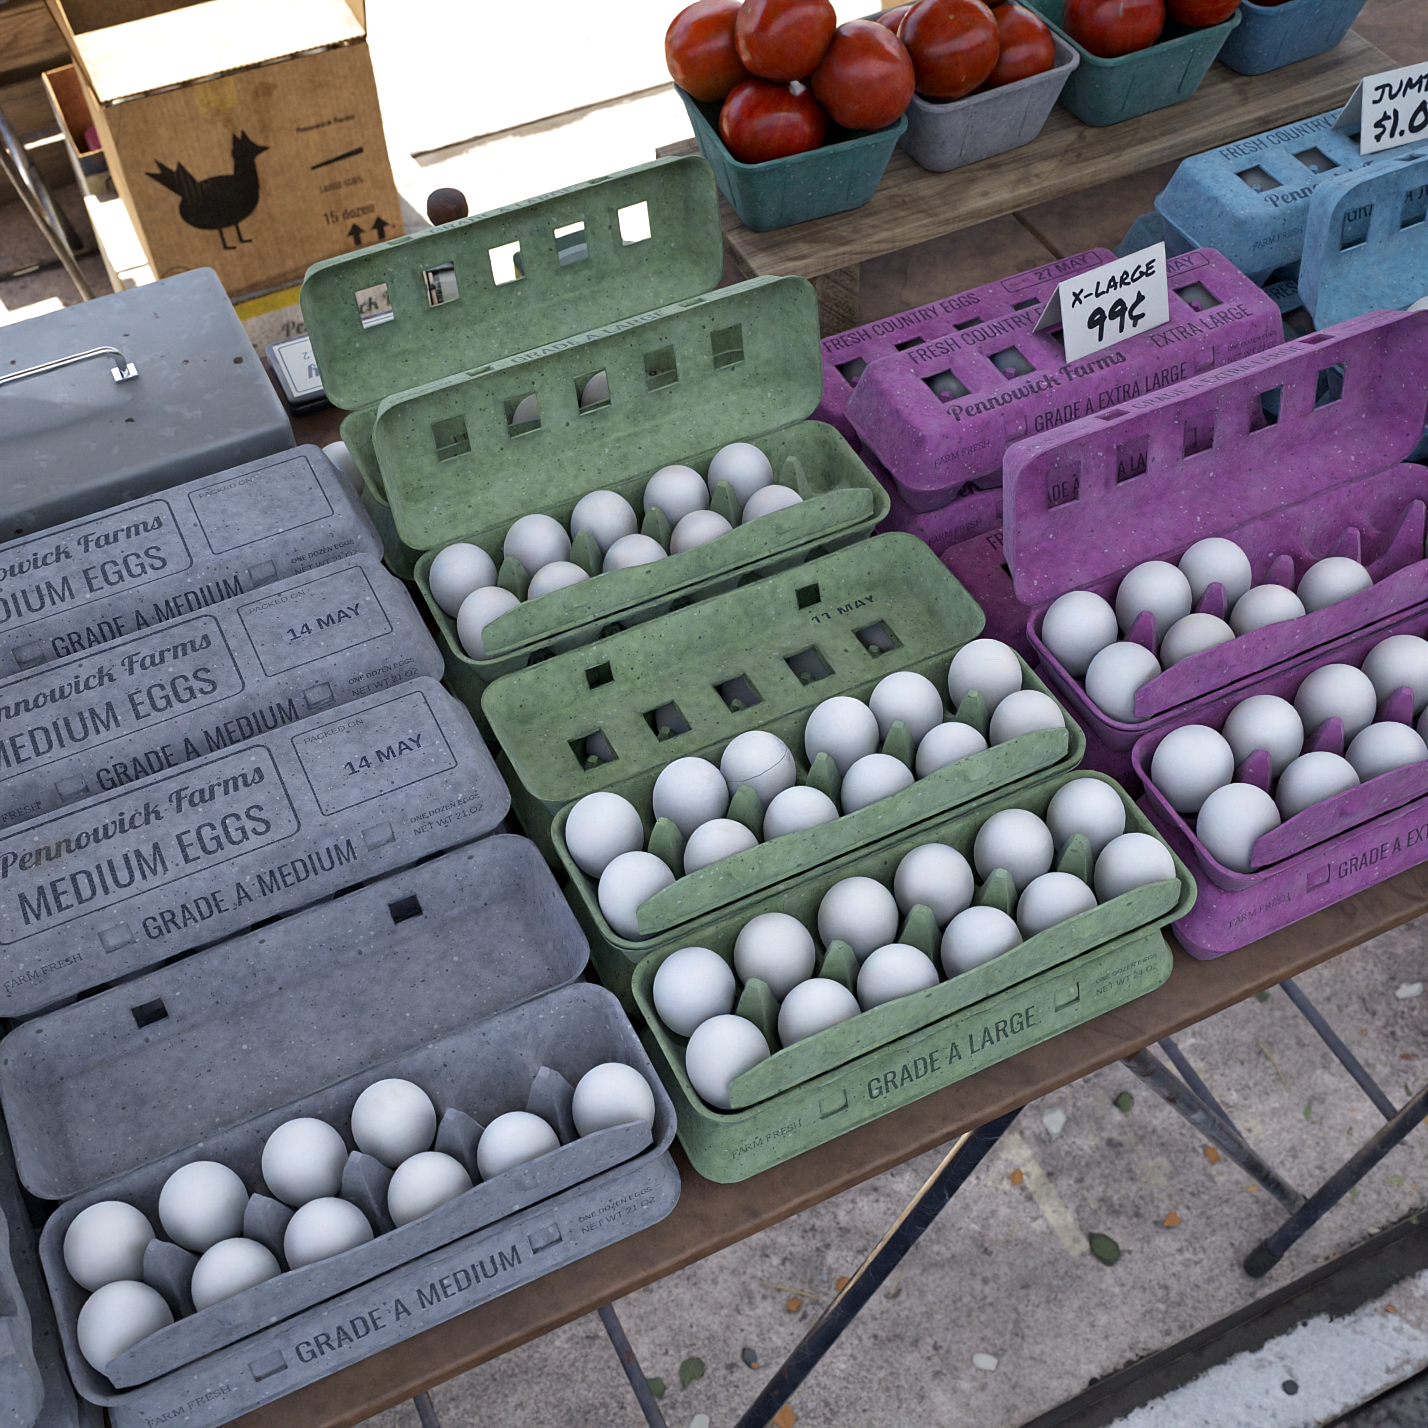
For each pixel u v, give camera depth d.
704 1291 1.685
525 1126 0.853
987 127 1.379
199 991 0.952
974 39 1.299
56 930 0.913
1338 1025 1.846
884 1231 1.718
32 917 0.919
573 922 0.949
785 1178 0.966
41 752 0.988
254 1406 0.860
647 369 1.287
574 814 0.968
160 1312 0.813
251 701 1.011
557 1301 0.926
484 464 1.147
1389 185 1.212
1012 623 1.122
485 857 0.990
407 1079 0.903
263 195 2.238
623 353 1.143
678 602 1.142
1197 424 1.244
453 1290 0.881
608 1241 0.908
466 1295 0.887
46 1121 0.918
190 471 1.208
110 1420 0.894
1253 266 1.275
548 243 1.238
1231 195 1.274
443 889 0.987
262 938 0.953
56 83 2.608
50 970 0.919
